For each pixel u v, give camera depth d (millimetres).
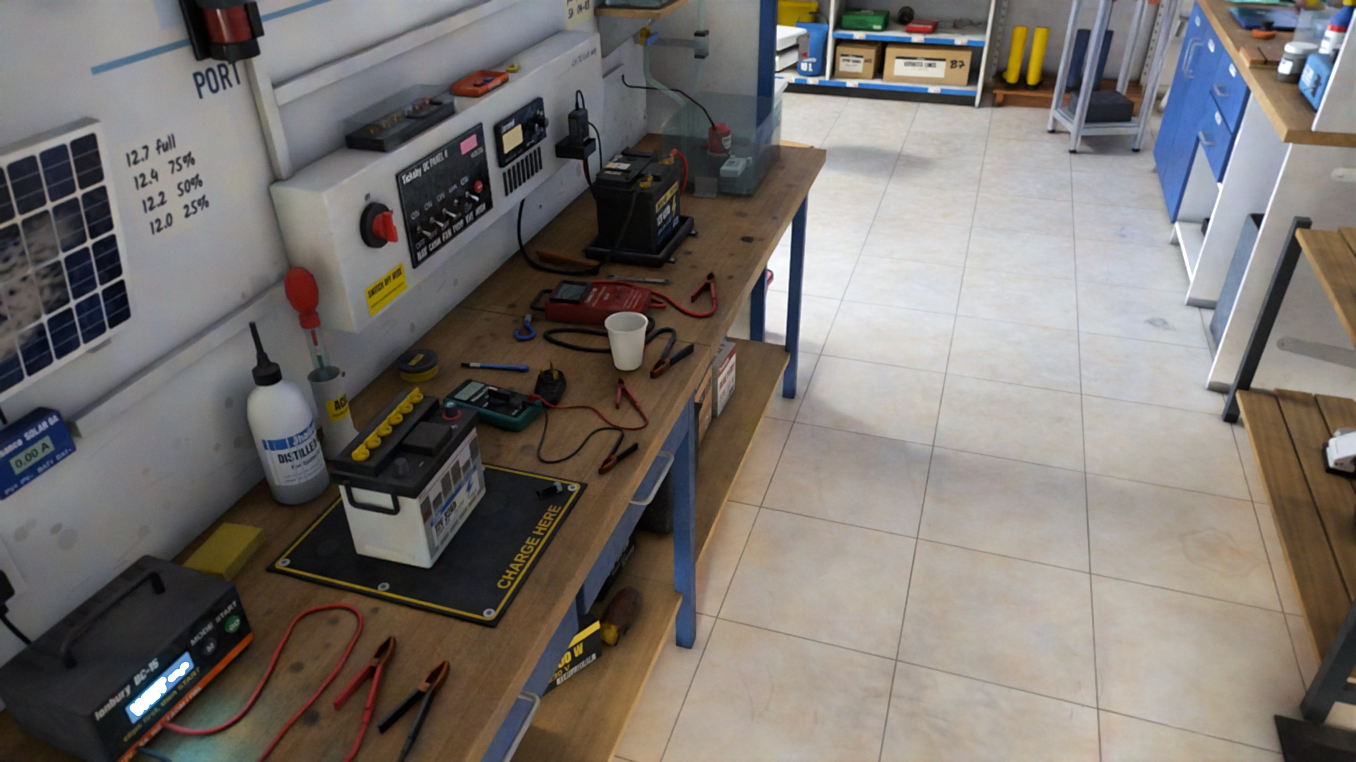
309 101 1469
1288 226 2893
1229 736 2086
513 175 1925
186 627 1109
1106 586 2468
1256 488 2796
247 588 1305
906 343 3527
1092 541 2611
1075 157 5189
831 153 5302
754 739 2088
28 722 1076
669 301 1993
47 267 1021
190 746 1094
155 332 1259
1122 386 3263
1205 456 2927
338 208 1420
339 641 1222
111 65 1138
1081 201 4661
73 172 1011
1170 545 2595
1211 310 3711
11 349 1013
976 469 2885
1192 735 2089
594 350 1823
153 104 1202
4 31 1014
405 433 1314
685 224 2274
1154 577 2493
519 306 1990
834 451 2969
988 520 2688
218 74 1292
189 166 1270
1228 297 3415
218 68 1291
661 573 2264
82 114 1112
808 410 3163
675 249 2215
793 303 3027
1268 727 2105
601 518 1417
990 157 5209
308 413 1413
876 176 4991
